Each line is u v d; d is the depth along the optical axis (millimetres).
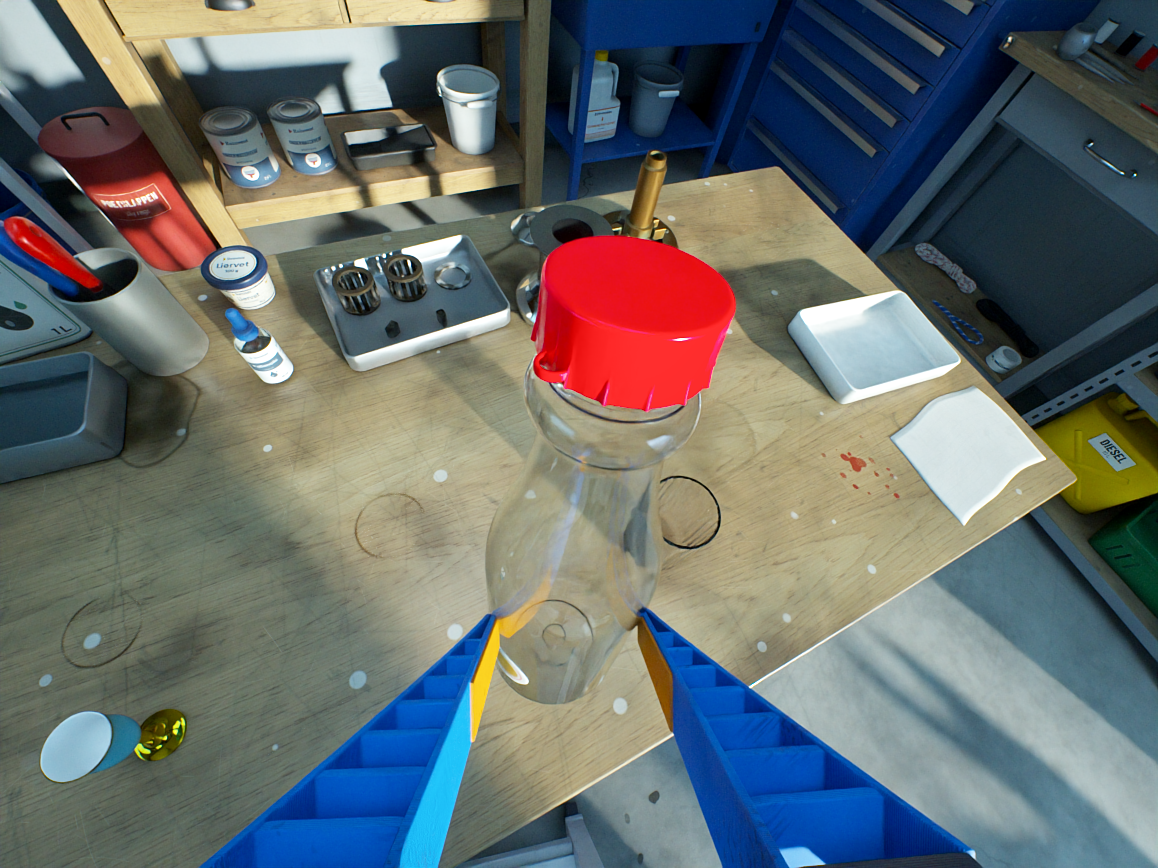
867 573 485
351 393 506
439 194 1641
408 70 1678
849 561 489
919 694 1197
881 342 654
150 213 1360
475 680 130
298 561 417
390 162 1542
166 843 316
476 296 593
